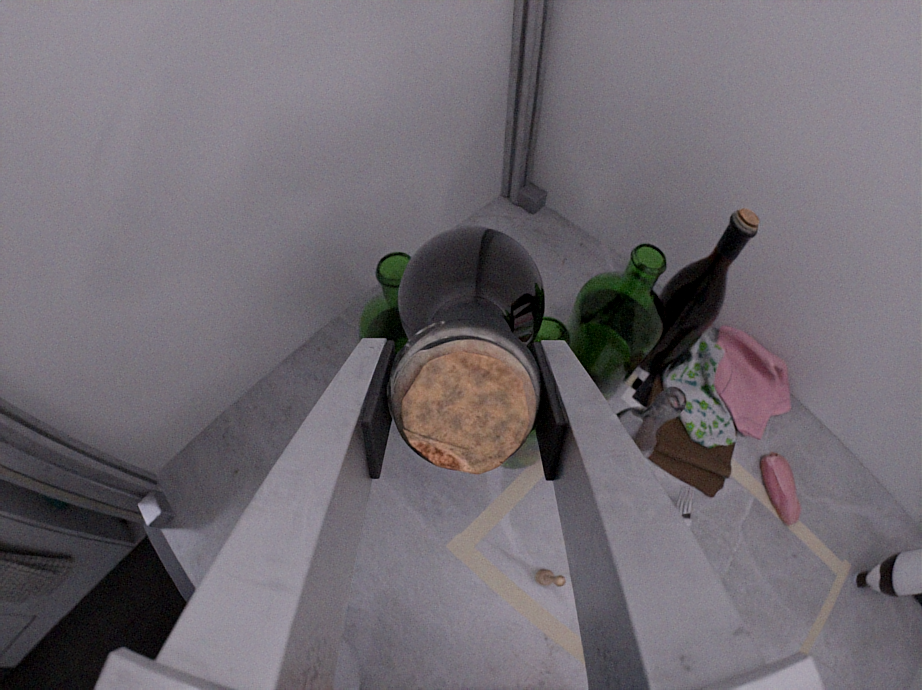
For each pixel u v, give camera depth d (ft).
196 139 1.009
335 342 2.066
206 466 1.733
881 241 1.057
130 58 0.692
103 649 2.933
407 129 1.649
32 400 0.950
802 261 1.430
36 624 2.401
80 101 0.654
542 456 0.291
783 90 1.060
